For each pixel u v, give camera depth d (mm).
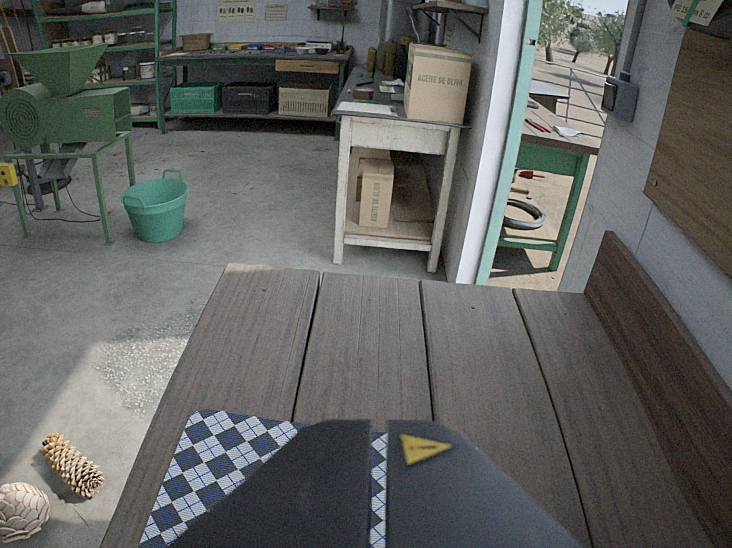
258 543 56
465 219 2126
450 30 2769
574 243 968
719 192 457
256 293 739
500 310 755
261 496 67
